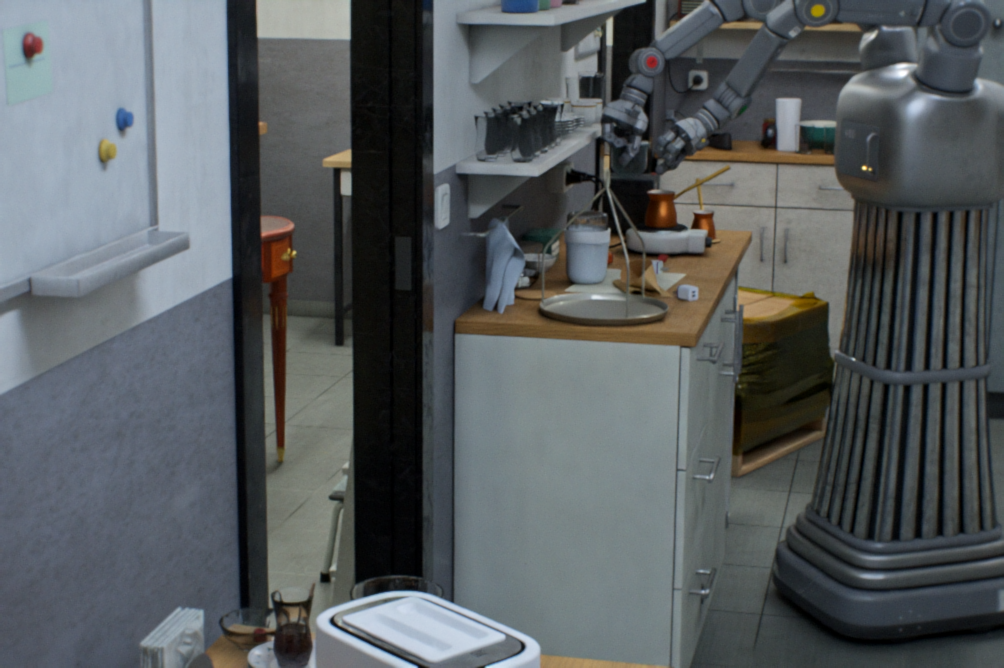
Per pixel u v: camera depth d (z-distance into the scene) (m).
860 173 4.302
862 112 4.279
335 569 4.121
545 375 3.738
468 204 3.830
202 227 2.381
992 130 4.202
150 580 2.276
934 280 4.287
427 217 3.450
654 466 3.728
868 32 4.437
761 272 6.495
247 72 2.468
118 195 2.091
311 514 5.308
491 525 3.832
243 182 2.477
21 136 1.852
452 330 3.759
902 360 4.305
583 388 3.726
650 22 6.290
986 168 4.218
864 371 4.380
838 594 4.356
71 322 2.017
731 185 6.419
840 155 4.387
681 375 3.678
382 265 3.434
